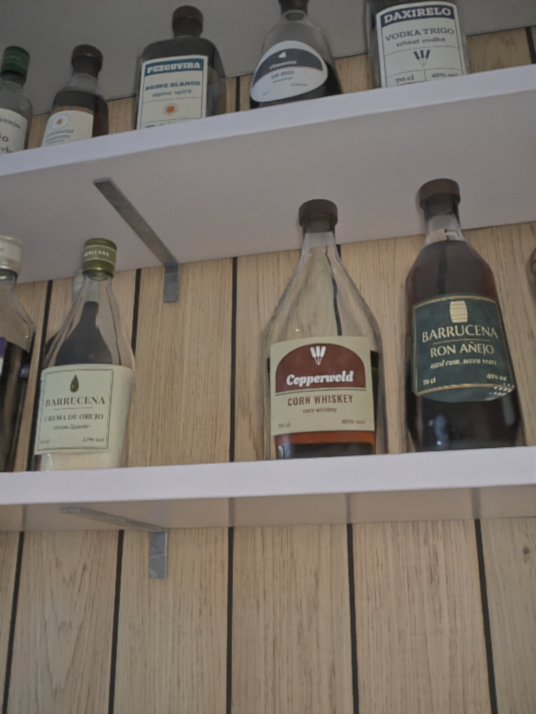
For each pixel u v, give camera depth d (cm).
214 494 48.3
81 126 71.5
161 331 79.3
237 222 72.3
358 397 52.5
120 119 91.9
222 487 48.4
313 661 63.5
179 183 65.4
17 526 69.2
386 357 71.6
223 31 82.2
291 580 66.5
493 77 54.1
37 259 79.9
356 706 61.5
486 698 59.0
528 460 43.9
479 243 73.3
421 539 64.8
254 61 87.0
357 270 75.8
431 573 63.6
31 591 72.7
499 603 61.3
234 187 66.1
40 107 94.9
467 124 57.1
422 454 45.8
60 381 59.6
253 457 71.6
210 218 71.5
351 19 80.5
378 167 63.0
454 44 61.9
